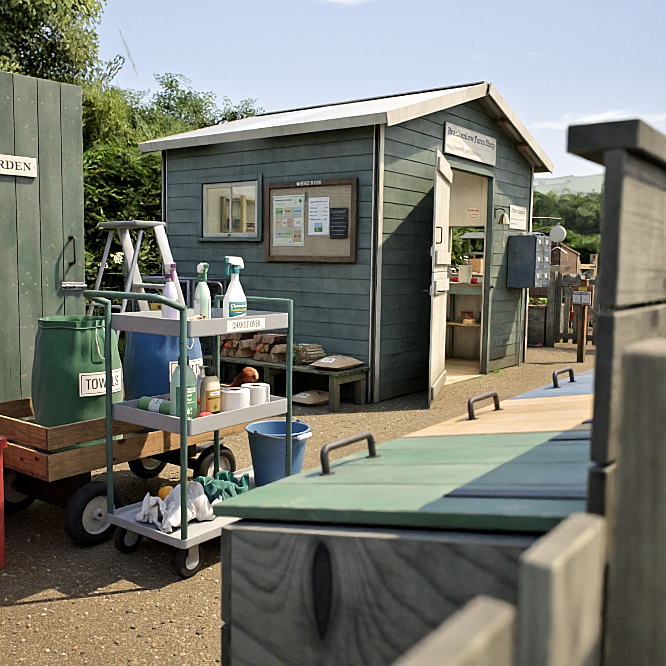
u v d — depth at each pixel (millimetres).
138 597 2408
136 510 2831
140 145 6938
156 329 2530
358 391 5684
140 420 2617
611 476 619
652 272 682
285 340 5992
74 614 2287
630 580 421
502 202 7400
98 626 2215
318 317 5982
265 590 855
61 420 2933
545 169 8017
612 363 600
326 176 5839
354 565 774
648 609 417
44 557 2716
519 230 7803
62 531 2975
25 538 2896
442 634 259
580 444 990
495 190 7244
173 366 3310
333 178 5798
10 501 3152
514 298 7822
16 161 3402
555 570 317
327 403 5738
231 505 909
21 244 3462
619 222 589
